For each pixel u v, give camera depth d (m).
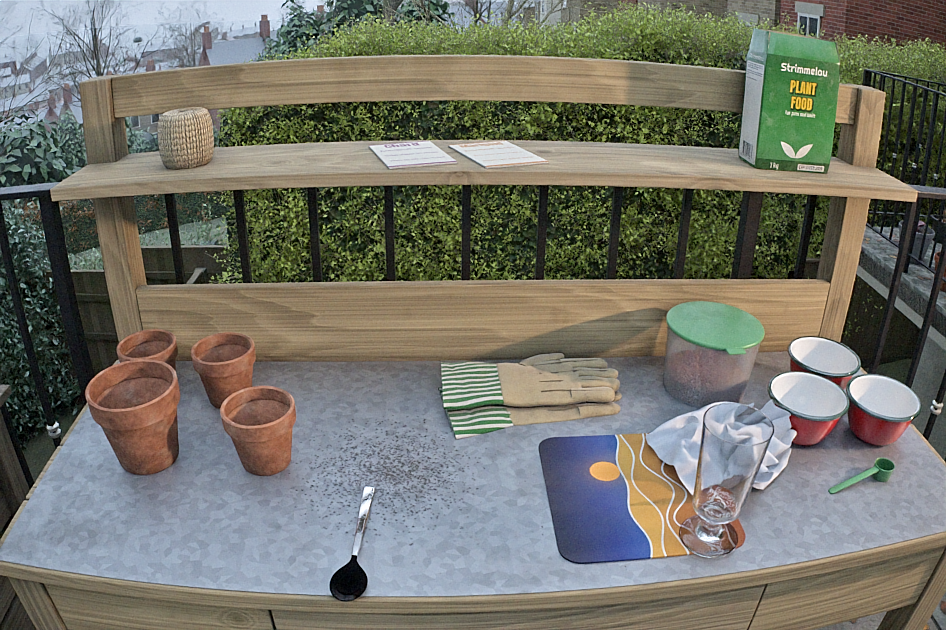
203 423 0.894
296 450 0.853
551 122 5.492
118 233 0.953
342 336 1.043
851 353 0.959
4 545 0.642
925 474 0.780
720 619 0.707
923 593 0.742
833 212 1.033
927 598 0.746
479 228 6.052
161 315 1.013
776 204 5.950
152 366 0.828
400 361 1.058
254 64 0.878
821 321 1.080
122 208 0.940
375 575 0.669
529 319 1.048
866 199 0.991
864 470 0.801
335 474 0.814
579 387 0.954
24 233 7.433
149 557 0.663
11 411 7.210
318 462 0.833
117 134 0.907
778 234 5.761
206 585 0.638
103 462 0.801
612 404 0.943
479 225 6.019
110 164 0.897
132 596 0.634
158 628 0.678
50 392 7.517
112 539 0.680
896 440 0.834
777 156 0.883
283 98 0.900
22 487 1.109
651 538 0.714
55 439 1.201
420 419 0.922
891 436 0.818
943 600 1.531
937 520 0.698
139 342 0.953
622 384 1.005
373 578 0.665
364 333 1.043
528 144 0.960
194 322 1.021
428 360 1.068
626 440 0.877
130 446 0.756
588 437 0.884
